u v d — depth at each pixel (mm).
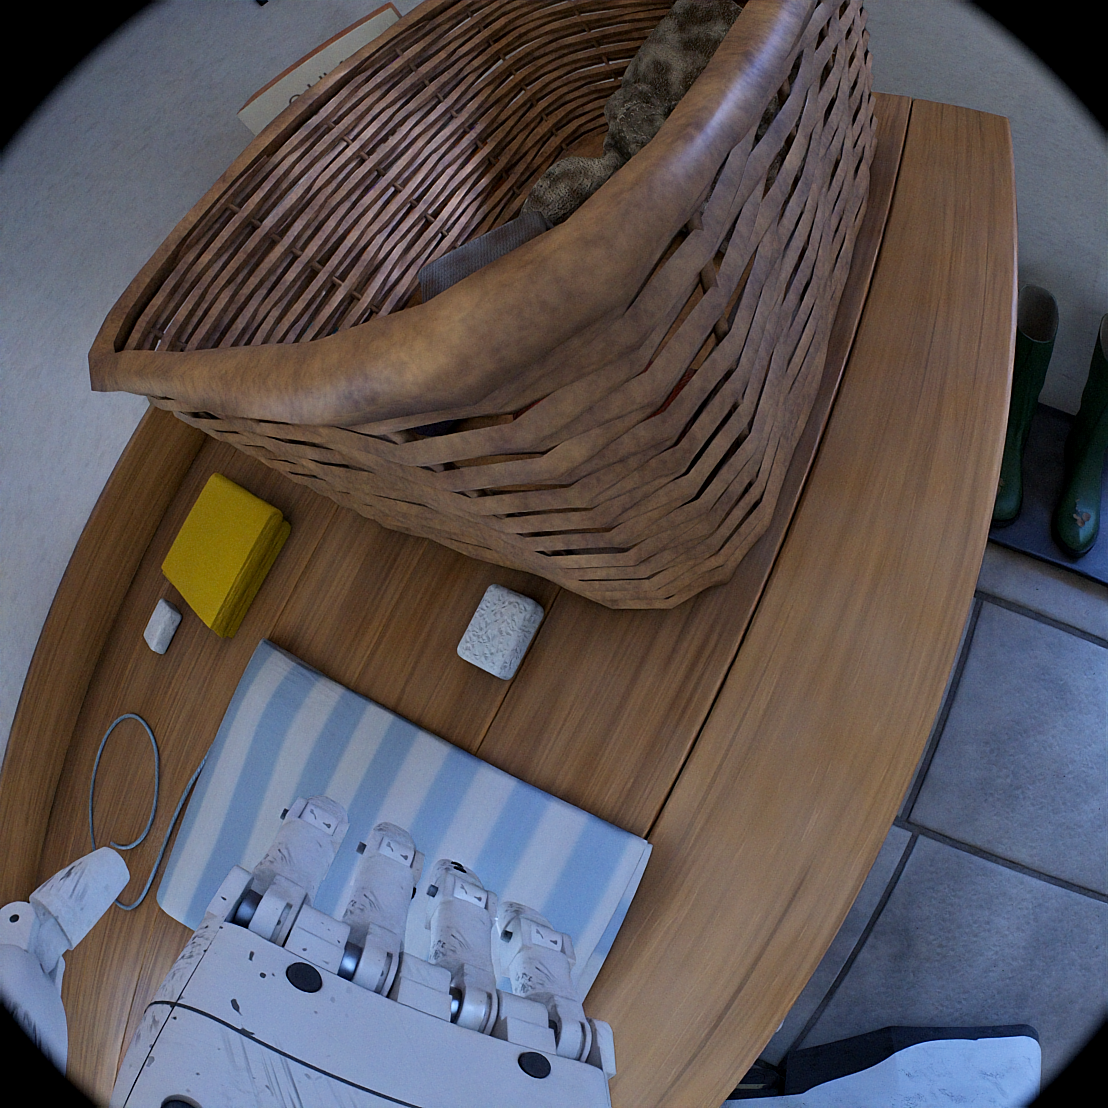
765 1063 830
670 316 125
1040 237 708
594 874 238
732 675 254
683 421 146
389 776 297
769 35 105
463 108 374
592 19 354
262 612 395
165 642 432
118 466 468
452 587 332
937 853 864
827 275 238
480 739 291
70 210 343
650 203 89
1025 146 574
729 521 221
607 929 229
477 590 325
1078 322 797
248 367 121
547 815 257
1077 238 648
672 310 125
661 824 242
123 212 389
